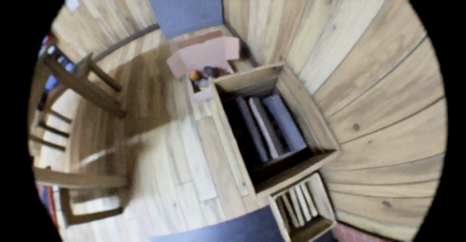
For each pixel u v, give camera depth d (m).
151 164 0.685
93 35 0.845
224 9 1.055
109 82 0.773
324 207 0.492
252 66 0.964
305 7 0.318
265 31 0.620
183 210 0.593
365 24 0.175
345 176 0.405
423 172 0.105
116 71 1.024
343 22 0.228
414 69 0.106
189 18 1.099
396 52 0.134
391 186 0.204
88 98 0.490
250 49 0.907
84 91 0.441
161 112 0.824
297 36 0.423
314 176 0.513
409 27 0.076
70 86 0.354
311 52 0.398
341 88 0.334
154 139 0.745
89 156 0.680
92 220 0.322
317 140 0.515
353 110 0.314
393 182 0.198
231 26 1.074
